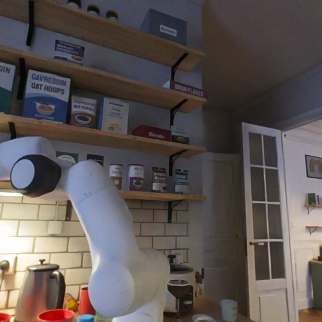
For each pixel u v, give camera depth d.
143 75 1.688
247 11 2.151
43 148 0.700
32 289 0.931
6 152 0.693
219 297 3.317
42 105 1.250
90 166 0.628
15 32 1.389
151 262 0.547
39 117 1.235
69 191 0.615
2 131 1.256
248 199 2.812
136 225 1.479
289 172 4.557
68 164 0.688
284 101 3.239
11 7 1.312
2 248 1.185
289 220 3.044
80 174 0.611
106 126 1.368
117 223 0.560
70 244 1.311
